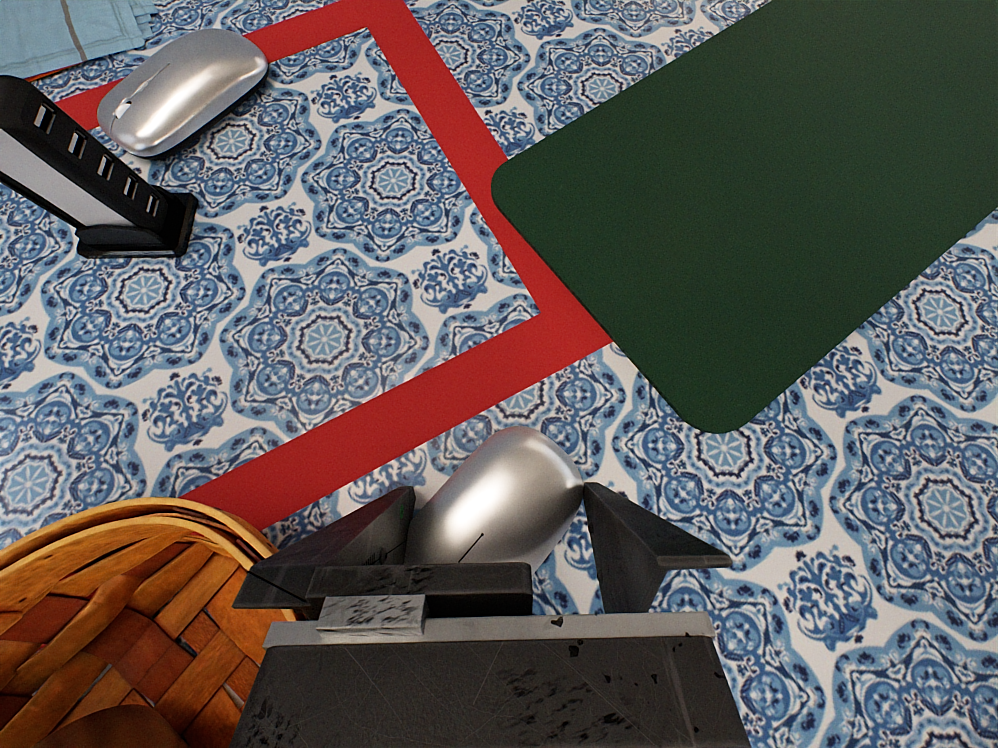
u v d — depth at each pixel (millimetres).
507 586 92
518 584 93
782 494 208
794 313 232
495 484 184
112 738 142
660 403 221
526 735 75
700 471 211
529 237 244
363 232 249
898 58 289
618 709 78
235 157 264
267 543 150
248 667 183
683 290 235
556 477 190
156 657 182
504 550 176
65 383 221
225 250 245
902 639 190
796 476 211
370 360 226
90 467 208
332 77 285
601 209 251
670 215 250
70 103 275
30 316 232
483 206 255
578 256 241
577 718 77
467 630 90
